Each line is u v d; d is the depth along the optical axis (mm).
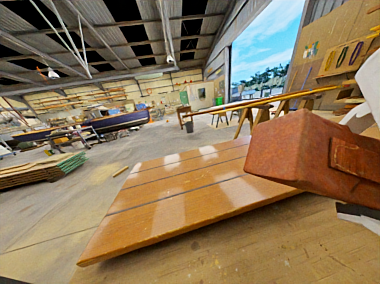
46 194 1482
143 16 5275
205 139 2418
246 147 306
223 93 8017
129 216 166
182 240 154
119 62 8185
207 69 10438
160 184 223
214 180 206
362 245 120
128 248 130
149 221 153
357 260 111
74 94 10420
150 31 6152
